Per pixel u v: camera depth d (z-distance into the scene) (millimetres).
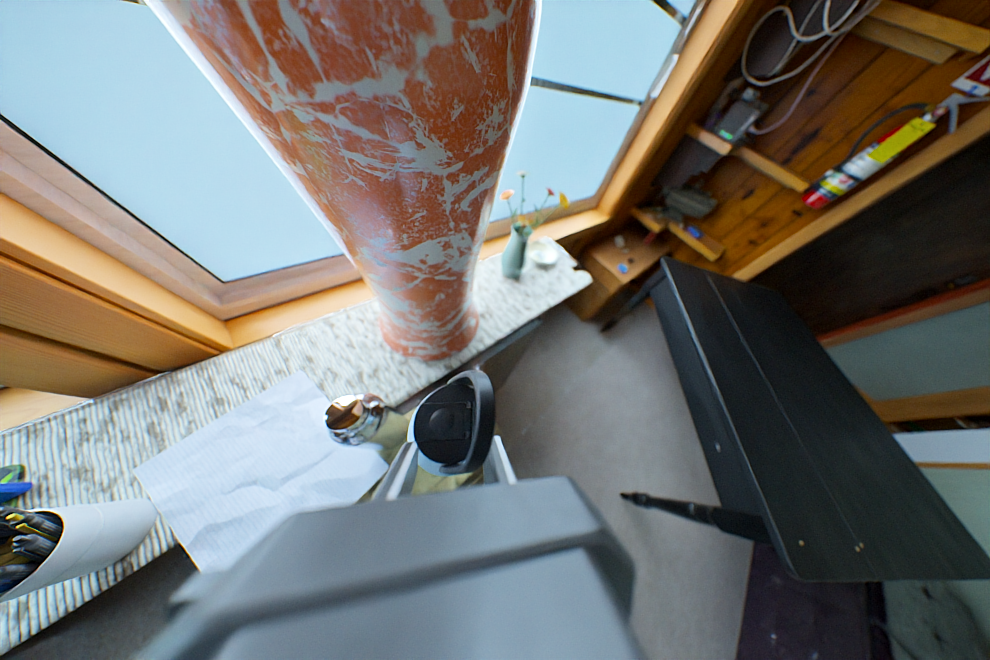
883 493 712
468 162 192
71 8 229
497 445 126
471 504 68
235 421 372
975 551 687
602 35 582
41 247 252
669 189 1359
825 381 959
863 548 591
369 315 533
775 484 623
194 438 349
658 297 1175
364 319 525
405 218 213
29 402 353
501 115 181
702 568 1087
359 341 495
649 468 1279
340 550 52
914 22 765
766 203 1296
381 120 143
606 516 1094
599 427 1329
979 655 797
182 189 355
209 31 112
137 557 282
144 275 361
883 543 616
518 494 74
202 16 108
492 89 159
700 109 1053
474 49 135
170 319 359
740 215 1396
